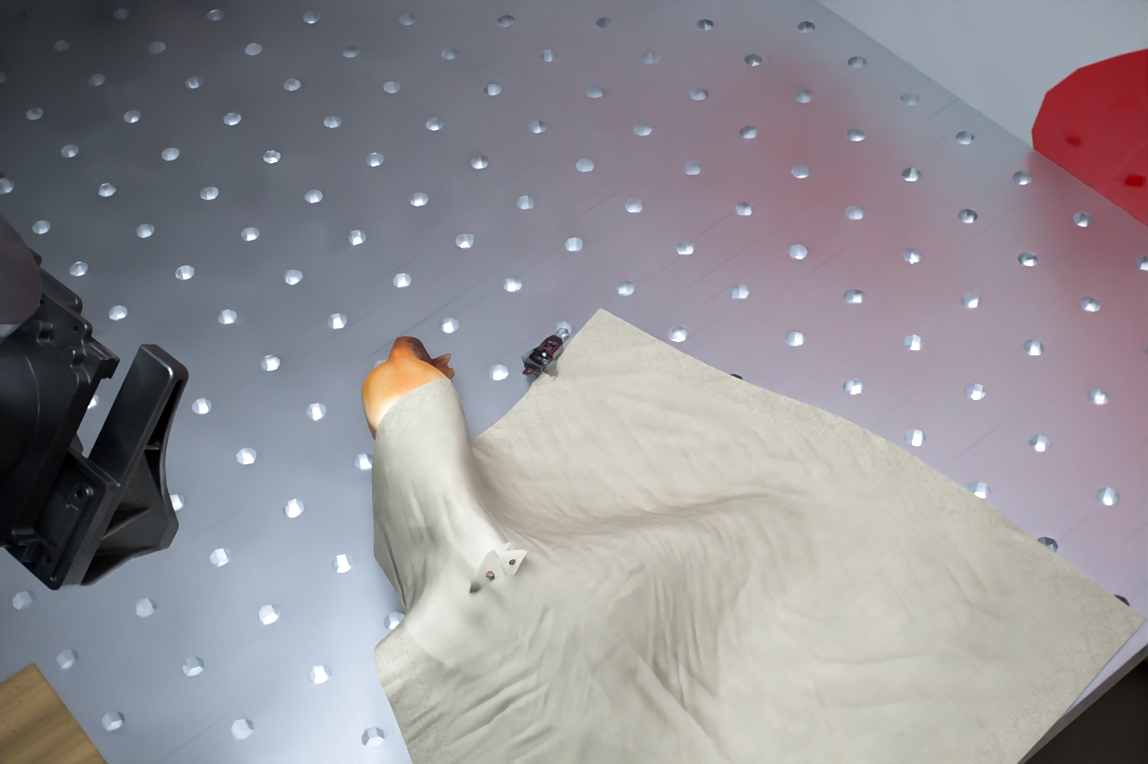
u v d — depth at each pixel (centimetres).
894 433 109.5
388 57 132.9
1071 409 109.7
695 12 133.7
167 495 74.8
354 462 110.9
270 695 101.2
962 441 108.8
